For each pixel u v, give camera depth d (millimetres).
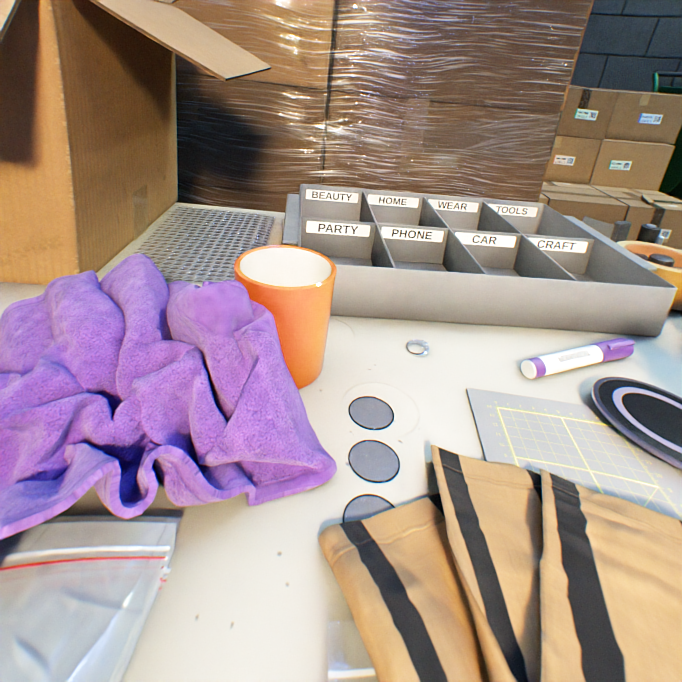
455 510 286
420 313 517
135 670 235
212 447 299
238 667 235
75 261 504
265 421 301
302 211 780
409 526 289
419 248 655
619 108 2801
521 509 305
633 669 235
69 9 451
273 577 264
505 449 359
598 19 3210
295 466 318
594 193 2683
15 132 461
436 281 505
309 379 398
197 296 333
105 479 257
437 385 424
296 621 249
